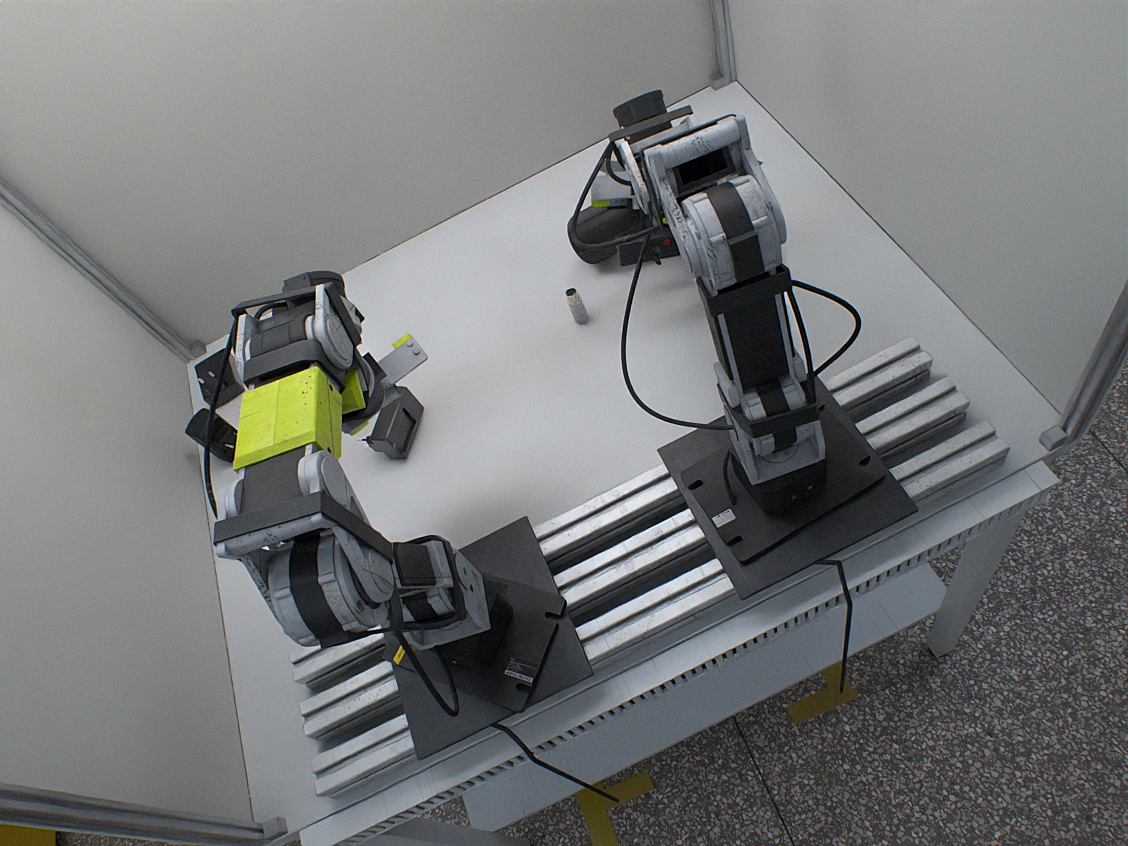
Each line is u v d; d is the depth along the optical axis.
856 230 1.066
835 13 0.907
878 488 0.835
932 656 1.620
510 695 0.823
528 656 0.838
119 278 1.157
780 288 0.664
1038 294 0.804
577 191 1.249
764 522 0.841
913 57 0.810
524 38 1.112
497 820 1.470
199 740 0.866
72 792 0.668
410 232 1.292
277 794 0.895
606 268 1.153
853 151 1.028
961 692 1.573
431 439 1.085
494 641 0.838
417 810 0.874
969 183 0.824
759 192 0.603
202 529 1.094
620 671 0.862
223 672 0.975
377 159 1.170
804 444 0.801
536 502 0.992
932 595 1.459
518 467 1.025
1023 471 0.851
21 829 1.808
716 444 0.912
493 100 1.168
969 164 0.809
